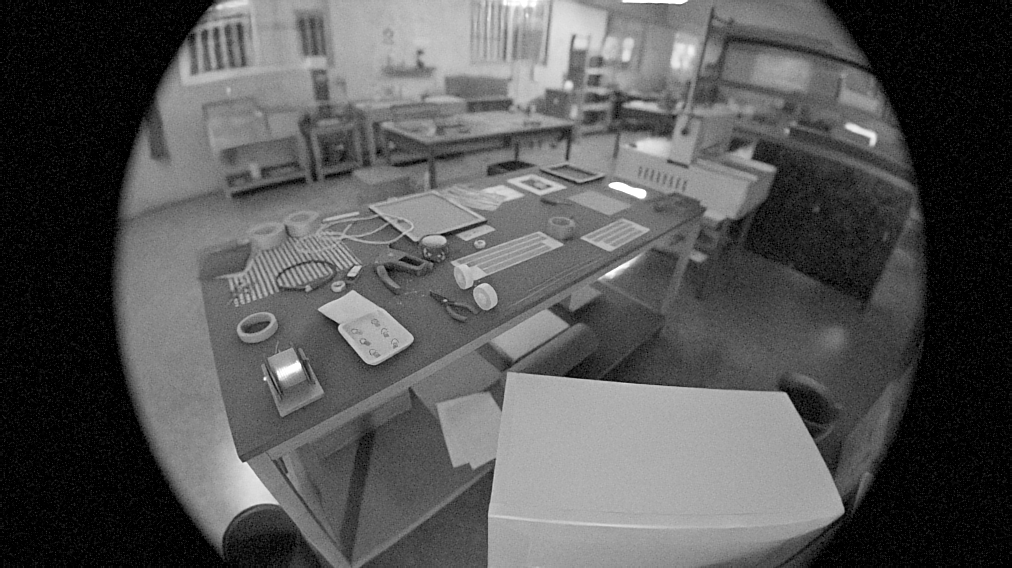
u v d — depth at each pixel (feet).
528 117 12.856
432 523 4.081
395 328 2.823
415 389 5.020
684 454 2.414
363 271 3.538
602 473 2.284
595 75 24.584
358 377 2.427
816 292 9.070
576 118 21.892
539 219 4.877
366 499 3.748
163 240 9.277
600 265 3.928
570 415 2.658
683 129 7.243
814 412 5.264
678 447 2.461
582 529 2.045
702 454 2.415
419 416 4.734
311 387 2.270
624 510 2.079
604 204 5.485
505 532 2.142
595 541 2.144
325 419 2.187
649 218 5.156
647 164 8.241
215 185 12.463
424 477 4.036
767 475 2.266
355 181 9.974
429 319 2.992
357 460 4.127
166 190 11.237
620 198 5.789
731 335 7.388
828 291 9.156
